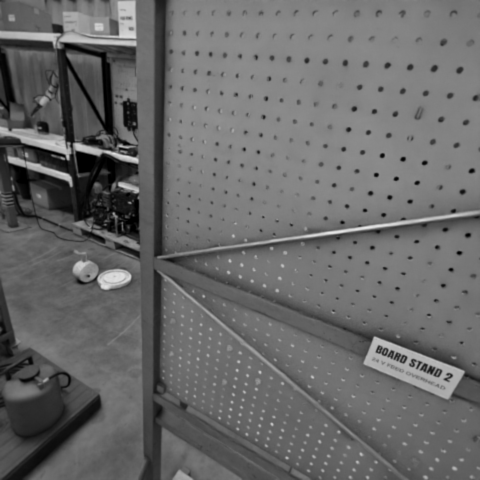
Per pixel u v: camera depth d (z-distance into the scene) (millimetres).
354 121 373
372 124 365
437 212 364
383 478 533
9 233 3107
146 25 438
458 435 444
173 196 543
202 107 461
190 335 646
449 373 399
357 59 351
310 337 507
